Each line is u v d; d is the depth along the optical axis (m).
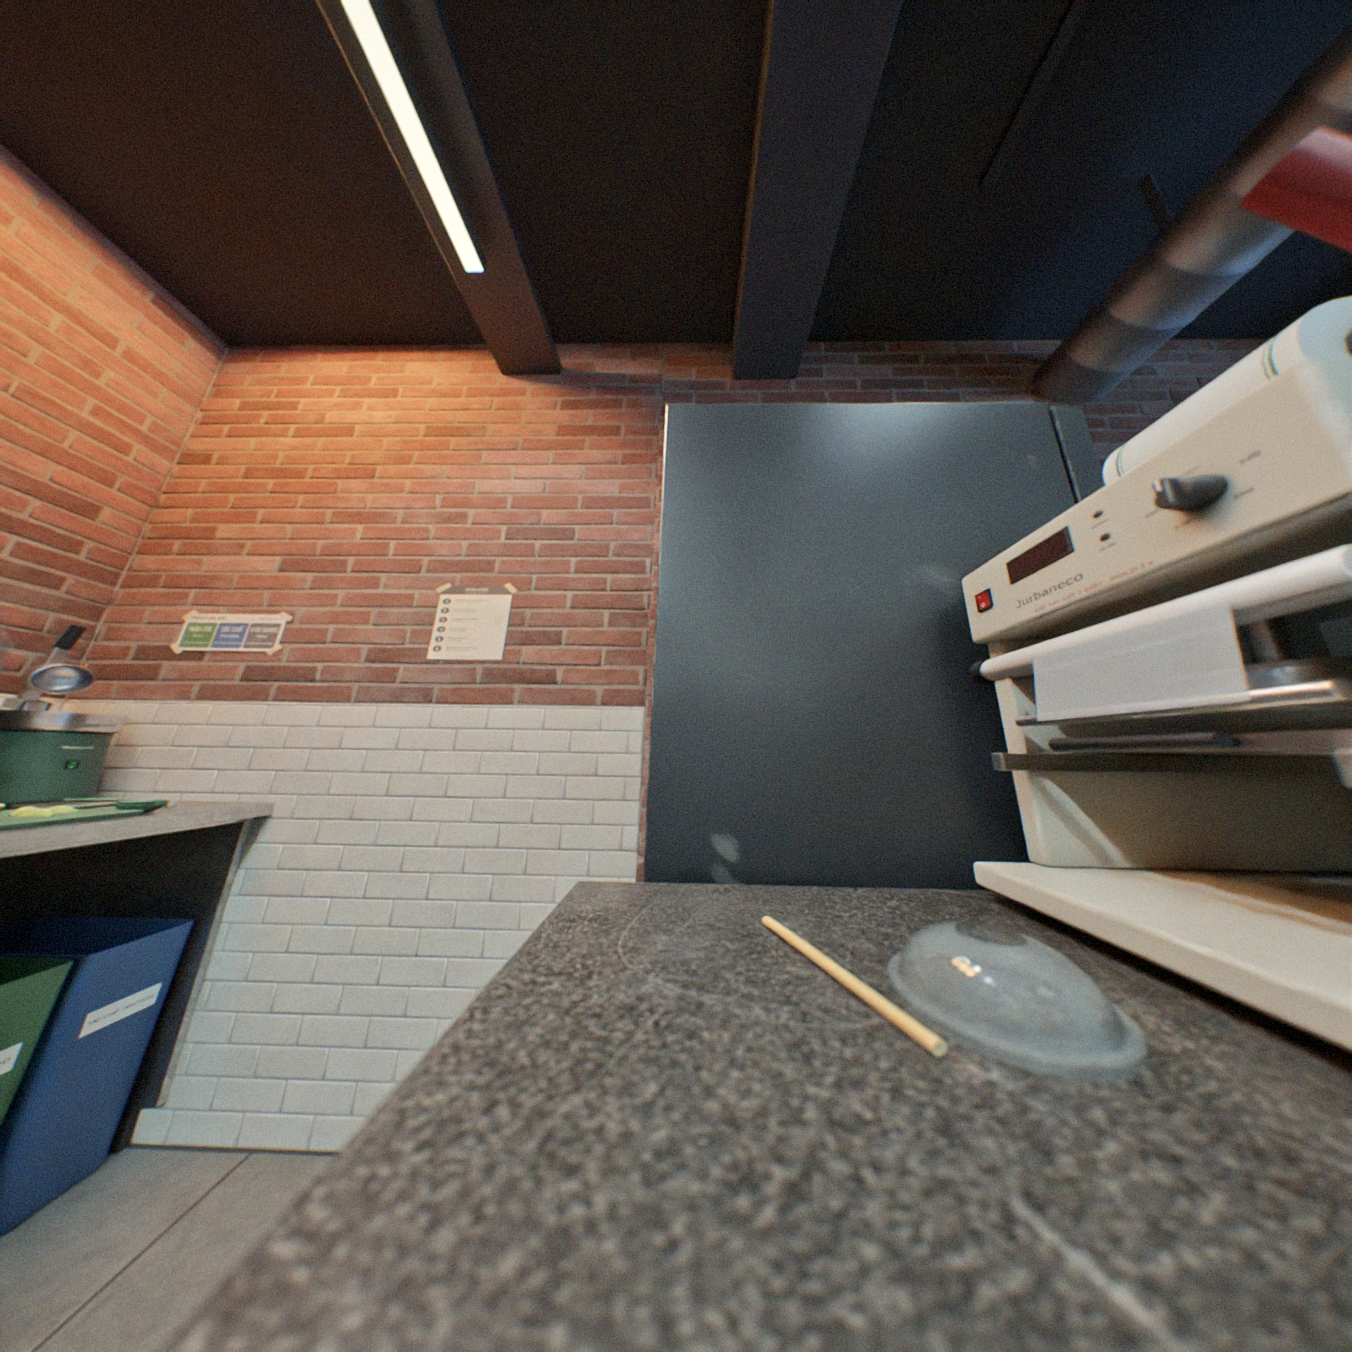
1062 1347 0.083
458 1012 0.891
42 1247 0.664
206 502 1.287
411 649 1.133
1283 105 0.787
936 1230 0.103
